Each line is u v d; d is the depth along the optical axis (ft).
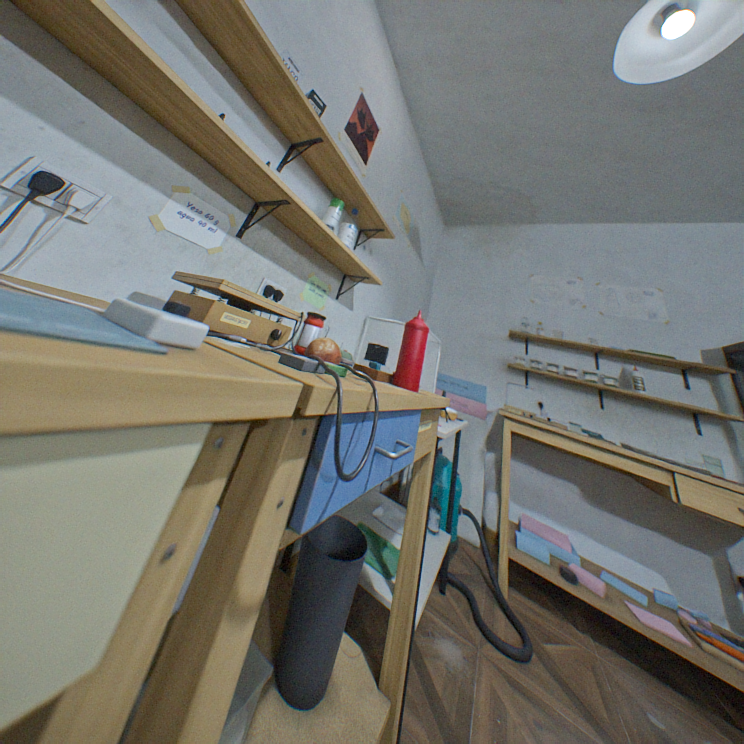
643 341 6.480
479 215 9.729
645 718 3.039
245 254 2.714
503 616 3.872
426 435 2.527
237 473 0.889
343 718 1.857
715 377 5.694
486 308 8.457
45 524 0.380
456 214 10.072
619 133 5.826
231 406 0.605
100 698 0.484
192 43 2.203
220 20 2.107
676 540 4.857
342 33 4.098
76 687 0.455
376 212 4.094
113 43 1.455
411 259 7.391
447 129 6.964
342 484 1.095
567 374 6.408
